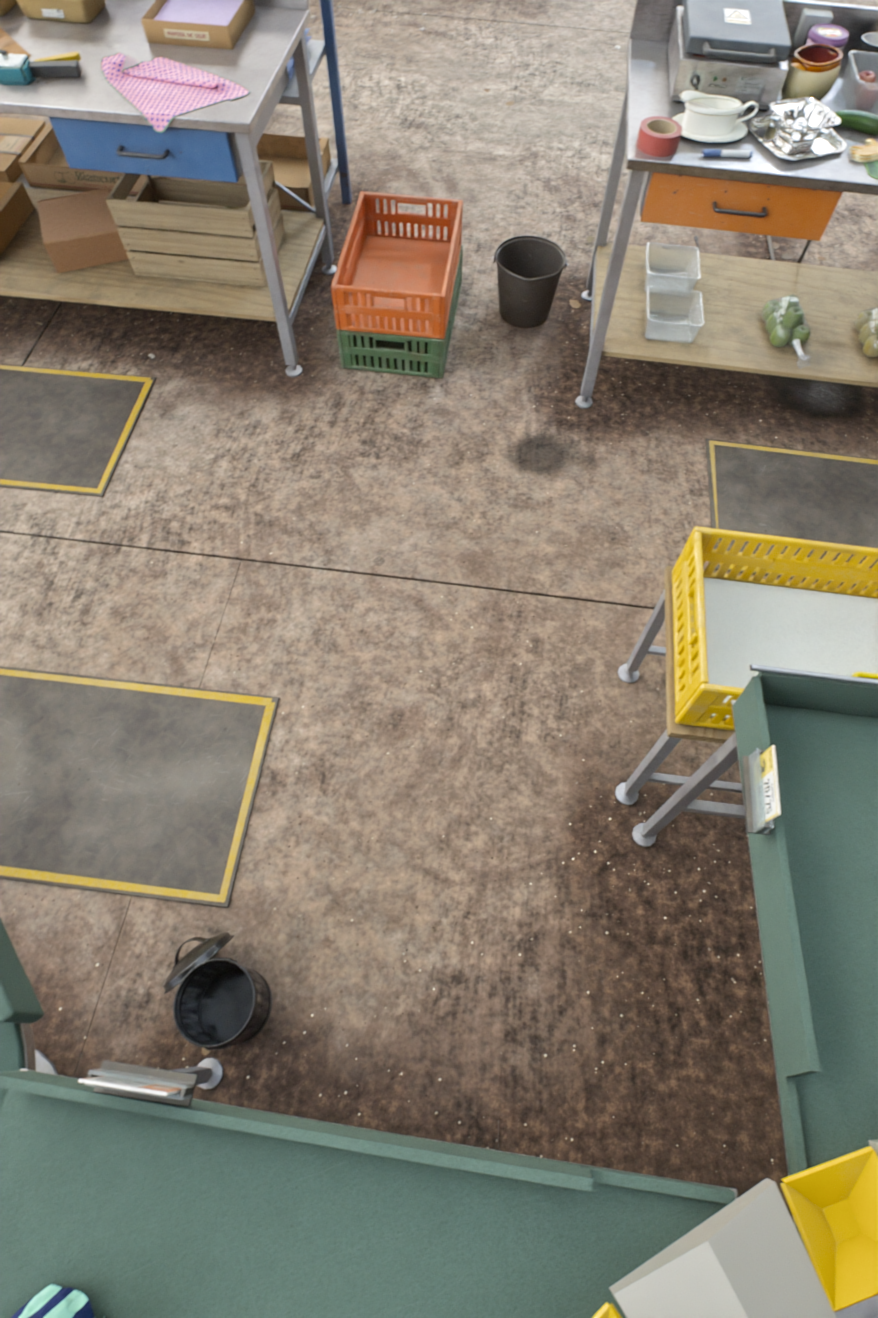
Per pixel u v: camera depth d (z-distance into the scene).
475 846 1.917
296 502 2.459
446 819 1.950
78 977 1.740
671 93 2.040
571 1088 1.655
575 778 2.014
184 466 2.525
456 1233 0.835
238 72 2.085
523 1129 1.614
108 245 2.632
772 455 2.611
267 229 2.247
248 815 1.935
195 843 1.895
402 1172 0.871
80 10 2.178
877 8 2.115
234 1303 0.827
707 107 1.908
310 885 1.859
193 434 2.599
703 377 2.810
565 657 2.197
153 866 1.864
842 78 2.164
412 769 2.015
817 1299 0.670
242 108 1.986
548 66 4.019
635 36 2.247
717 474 2.559
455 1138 1.603
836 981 1.011
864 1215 0.721
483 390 2.742
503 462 2.568
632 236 3.250
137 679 2.126
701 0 2.024
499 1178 0.857
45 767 1.983
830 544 1.545
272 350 2.823
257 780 1.982
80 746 2.015
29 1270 0.864
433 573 2.332
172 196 2.695
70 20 2.209
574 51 4.116
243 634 2.208
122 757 2.003
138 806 1.938
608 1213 0.828
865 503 2.514
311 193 2.942
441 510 2.457
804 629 1.623
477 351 2.847
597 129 3.699
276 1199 0.872
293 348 2.658
